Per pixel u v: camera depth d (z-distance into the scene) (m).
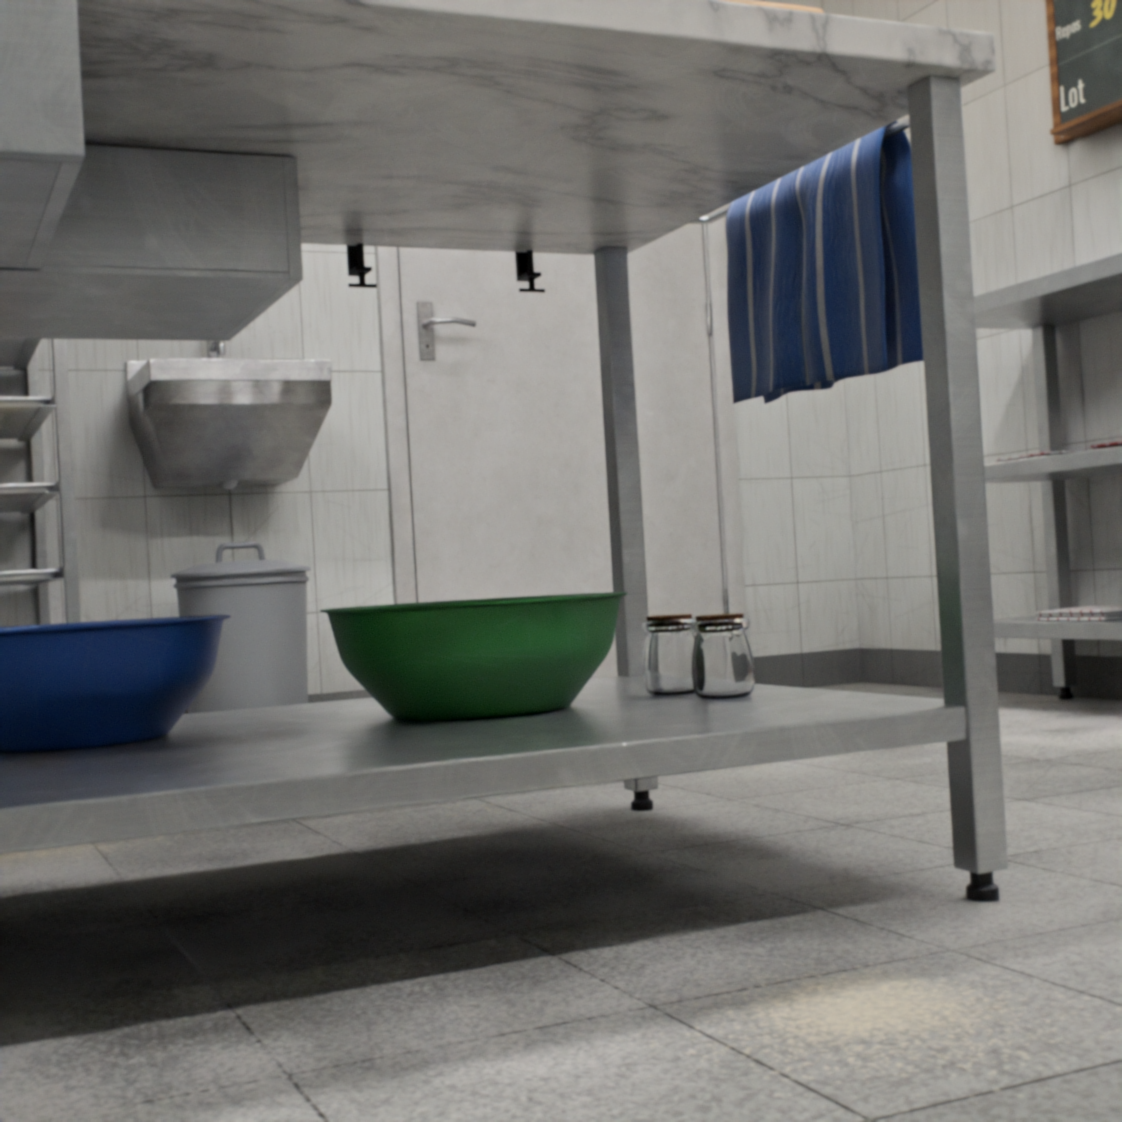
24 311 1.764
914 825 1.976
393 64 1.403
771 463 4.261
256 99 1.481
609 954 1.394
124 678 1.549
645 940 1.439
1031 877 1.621
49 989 1.381
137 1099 1.062
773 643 4.242
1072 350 3.524
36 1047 1.202
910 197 1.791
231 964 1.437
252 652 3.280
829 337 1.882
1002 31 3.692
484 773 1.305
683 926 1.487
